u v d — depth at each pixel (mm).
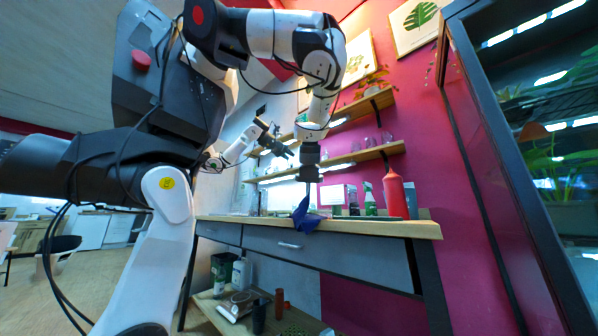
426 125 918
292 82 1942
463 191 761
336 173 1251
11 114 3238
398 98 1056
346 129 1277
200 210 1970
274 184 1749
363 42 1330
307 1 1461
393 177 673
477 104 506
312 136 563
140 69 345
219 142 2336
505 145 438
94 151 295
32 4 1511
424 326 751
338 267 502
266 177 1651
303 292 1221
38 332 1207
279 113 1988
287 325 1003
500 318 619
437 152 858
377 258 436
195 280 1802
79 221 3689
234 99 503
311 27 302
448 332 326
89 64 2117
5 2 1500
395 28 1162
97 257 3236
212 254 1994
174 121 382
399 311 823
